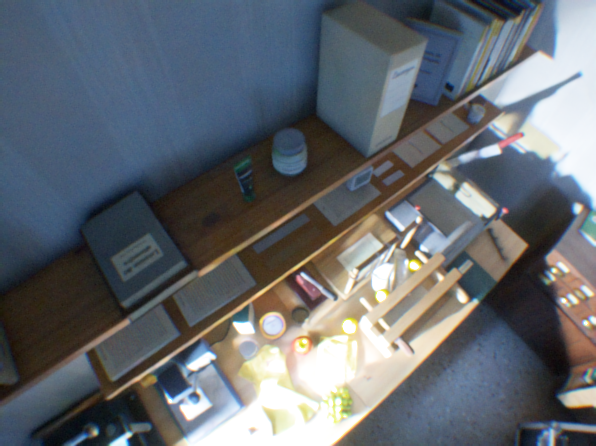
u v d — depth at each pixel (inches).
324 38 25.26
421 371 82.21
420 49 22.42
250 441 45.41
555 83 59.63
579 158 63.32
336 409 45.81
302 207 27.60
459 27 28.96
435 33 27.68
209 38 20.70
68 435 39.10
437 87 32.01
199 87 22.99
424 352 52.27
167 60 19.95
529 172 76.15
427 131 48.29
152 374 39.60
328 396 47.72
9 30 13.08
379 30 22.58
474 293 56.63
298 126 31.73
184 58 20.62
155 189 27.15
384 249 49.99
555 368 76.72
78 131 19.26
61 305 22.39
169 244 22.63
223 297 34.54
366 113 26.41
